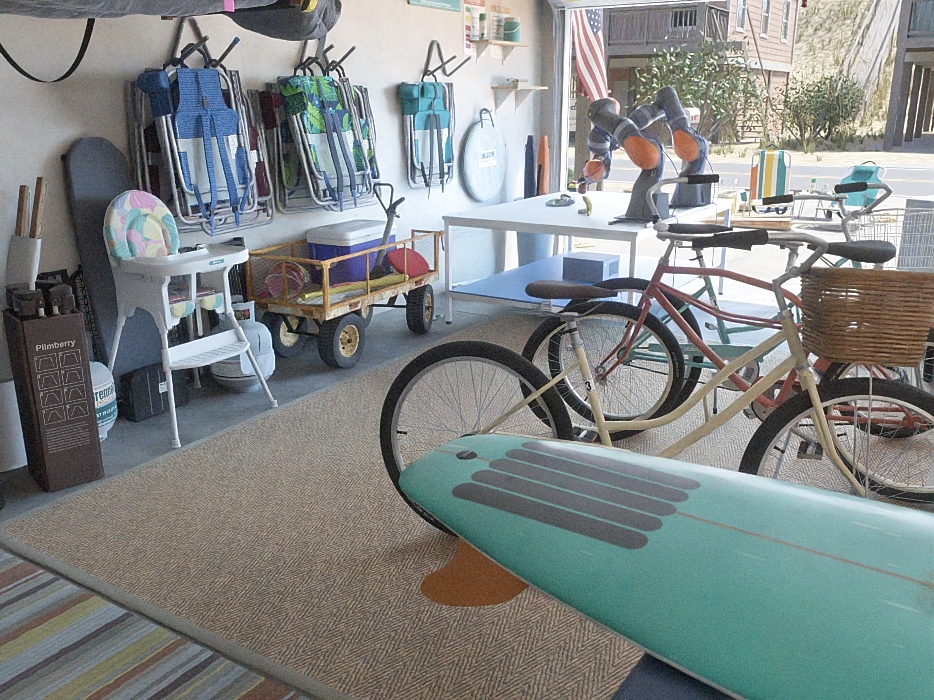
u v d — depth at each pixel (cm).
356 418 382.9
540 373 259.3
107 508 298.9
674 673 85.0
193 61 414.5
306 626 231.5
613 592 90.8
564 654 219.5
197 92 398.9
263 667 214.7
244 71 442.6
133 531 282.9
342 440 358.1
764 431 235.3
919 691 75.3
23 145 349.2
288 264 450.3
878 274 209.3
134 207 370.1
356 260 482.1
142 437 363.5
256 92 449.2
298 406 398.1
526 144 678.0
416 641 225.0
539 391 256.2
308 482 318.8
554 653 219.9
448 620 234.0
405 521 289.1
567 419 258.4
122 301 365.4
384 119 547.3
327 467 331.8
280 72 464.2
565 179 744.0
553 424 260.0
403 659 217.8
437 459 121.8
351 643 224.2
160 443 357.1
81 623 233.2
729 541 98.5
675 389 339.4
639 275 581.3
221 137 408.7
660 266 313.8
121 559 265.7
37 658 218.6
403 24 549.1
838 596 88.1
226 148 417.1
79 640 225.8
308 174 458.0
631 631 86.4
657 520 103.3
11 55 339.5
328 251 478.9
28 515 293.9
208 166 401.1
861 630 82.9
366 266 456.5
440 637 226.6
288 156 471.0
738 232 201.9
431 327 538.1
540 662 216.4
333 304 442.4
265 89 456.8
